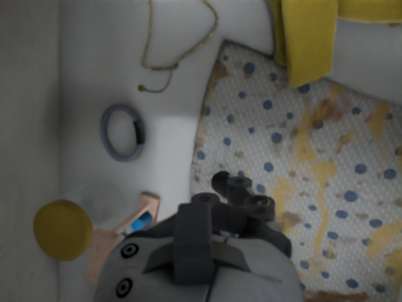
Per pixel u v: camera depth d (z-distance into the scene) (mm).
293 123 369
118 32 404
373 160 355
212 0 367
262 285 139
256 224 186
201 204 151
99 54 416
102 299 147
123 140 433
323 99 356
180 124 408
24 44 377
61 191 477
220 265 140
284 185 374
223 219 198
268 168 379
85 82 430
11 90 370
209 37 377
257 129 381
